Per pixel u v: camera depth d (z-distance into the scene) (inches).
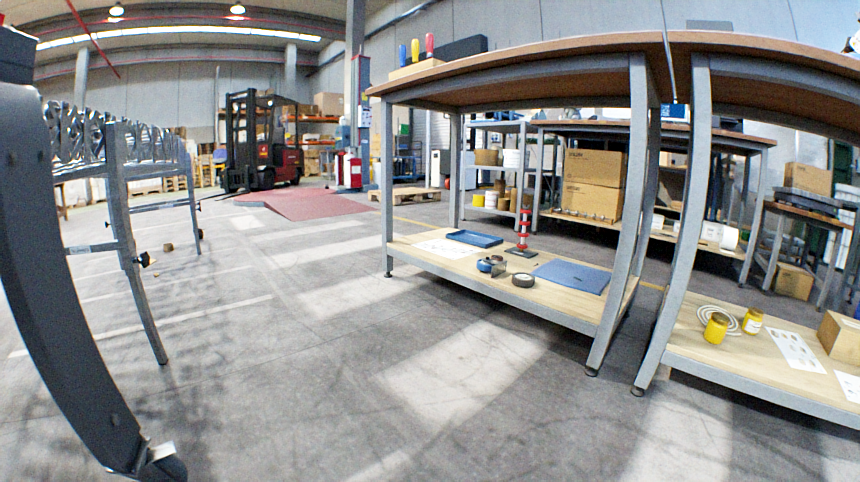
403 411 24.40
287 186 257.40
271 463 17.64
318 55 491.25
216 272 55.31
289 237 83.26
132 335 30.23
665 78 21.82
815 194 23.12
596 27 154.70
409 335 36.86
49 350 6.73
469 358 32.03
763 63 9.34
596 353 26.24
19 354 17.12
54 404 14.22
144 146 40.48
